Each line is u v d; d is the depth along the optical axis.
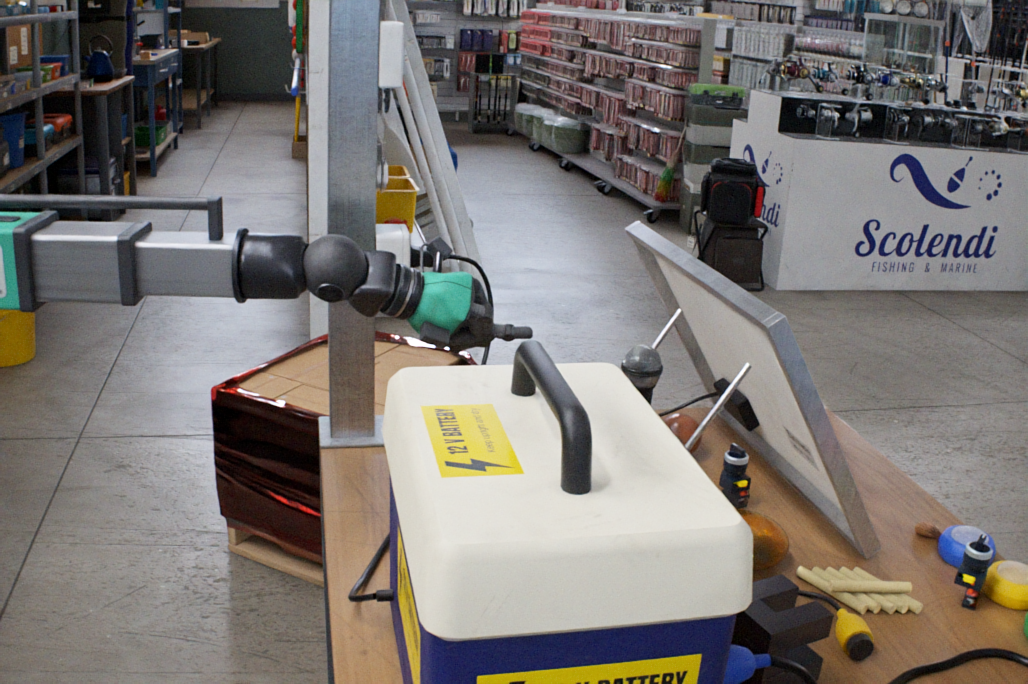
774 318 0.964
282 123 10.571
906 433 3.446
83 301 1.035
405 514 0.727
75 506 2.660
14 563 2.362
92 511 2.642
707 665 0.679
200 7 12.073
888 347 4.360
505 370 0.904
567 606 0.630
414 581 0.666
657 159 6.999
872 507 1.219
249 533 2.537
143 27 9.873
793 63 5.109
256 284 1.040
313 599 2.332
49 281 1.025
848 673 0.898
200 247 1.028
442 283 1.088
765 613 0.862
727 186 4.823
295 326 4.215
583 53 8.157
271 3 12.243
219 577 2.391
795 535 1.147
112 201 1.029
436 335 1.094
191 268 1.035
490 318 1.101
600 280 5.147
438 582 0.615
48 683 1.949
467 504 0.664
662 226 6.485
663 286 1.368
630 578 0.635
